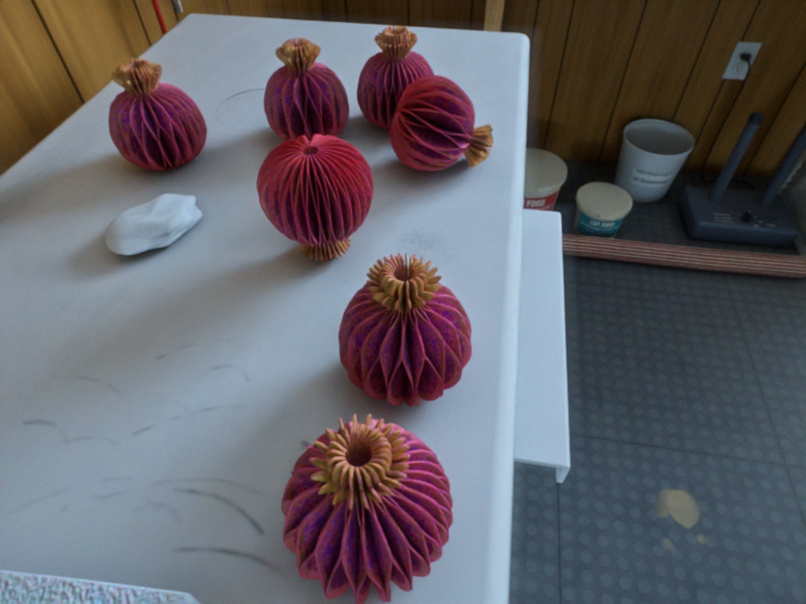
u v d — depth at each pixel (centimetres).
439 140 44.6
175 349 34.9
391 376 28.7
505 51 64.9
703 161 189.1
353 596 25.1
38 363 34.2
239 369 33.8
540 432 32.8
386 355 28.2
